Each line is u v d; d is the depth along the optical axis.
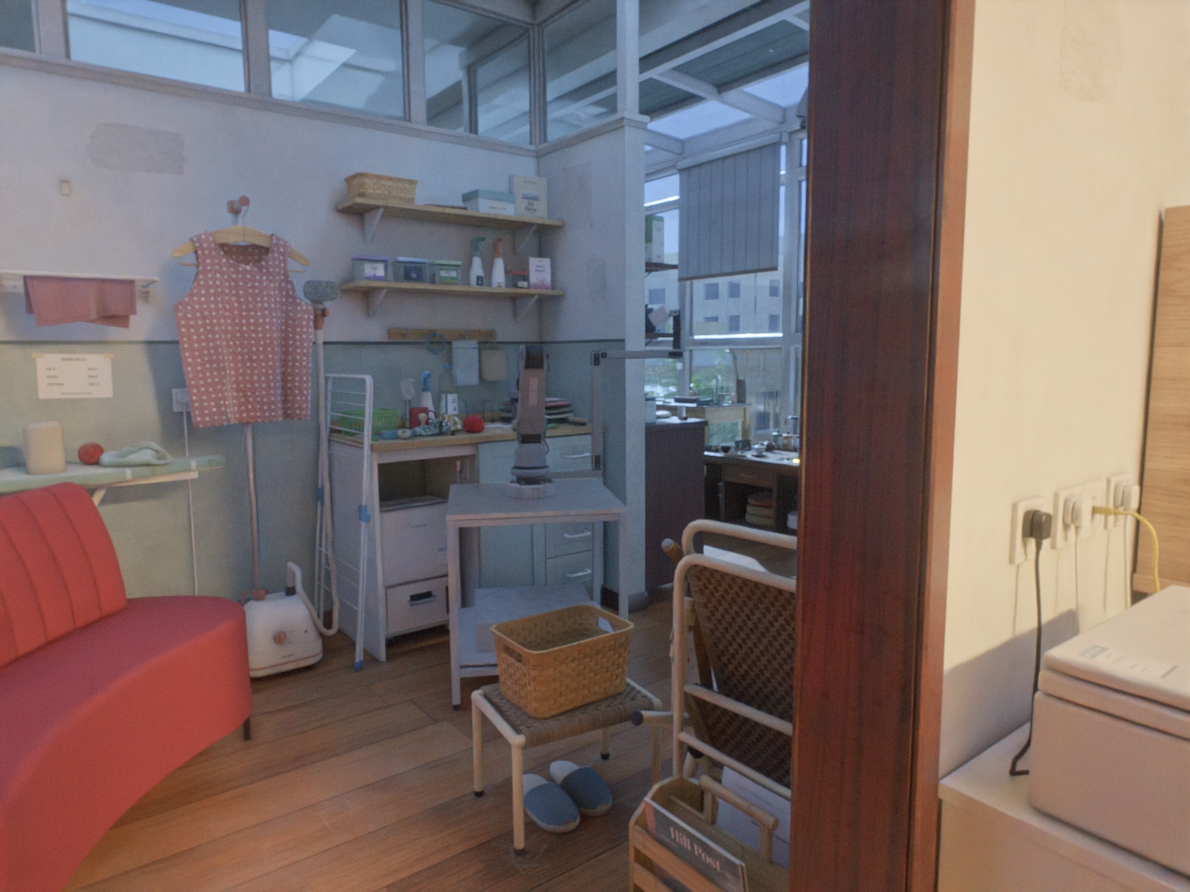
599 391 2.640
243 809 1.925
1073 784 0.842
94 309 2.359
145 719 1.730
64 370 2.560
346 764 2.132
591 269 3.347
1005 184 0.928
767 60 4.602
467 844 1.779
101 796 1.576
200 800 1.966
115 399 2.657
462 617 2.874
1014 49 0.912
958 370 0.899
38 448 2.192
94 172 2.563
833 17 0.913
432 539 3.028
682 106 5.314
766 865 1.304
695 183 6.168
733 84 4.942
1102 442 1.189
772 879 1.295
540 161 3.588
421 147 3.251
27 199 2.461
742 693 1.657
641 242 3.201
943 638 0.906
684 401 5.569
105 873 1.691
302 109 2.934
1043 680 0.859
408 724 2.360
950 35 0.806
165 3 3.510
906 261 0.865
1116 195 1.136
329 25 3.760
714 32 4.195
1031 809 0.892
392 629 2.956
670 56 4.474
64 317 2.308
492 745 2.228
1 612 1.696
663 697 2.528
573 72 3.983
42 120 2.467
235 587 2.954
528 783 1.994
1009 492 1.009
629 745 2.221
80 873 1.692
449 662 2.832
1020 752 1.002
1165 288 1.247
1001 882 0.902
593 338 3.375
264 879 1.667
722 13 3.306
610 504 2.513
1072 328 1.083
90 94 2.537
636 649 2.939
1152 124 1.197
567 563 3.305
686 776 1.756
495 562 3.088
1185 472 1.246
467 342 3.412
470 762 2.137
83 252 2.564
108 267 2.611
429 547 3.023
